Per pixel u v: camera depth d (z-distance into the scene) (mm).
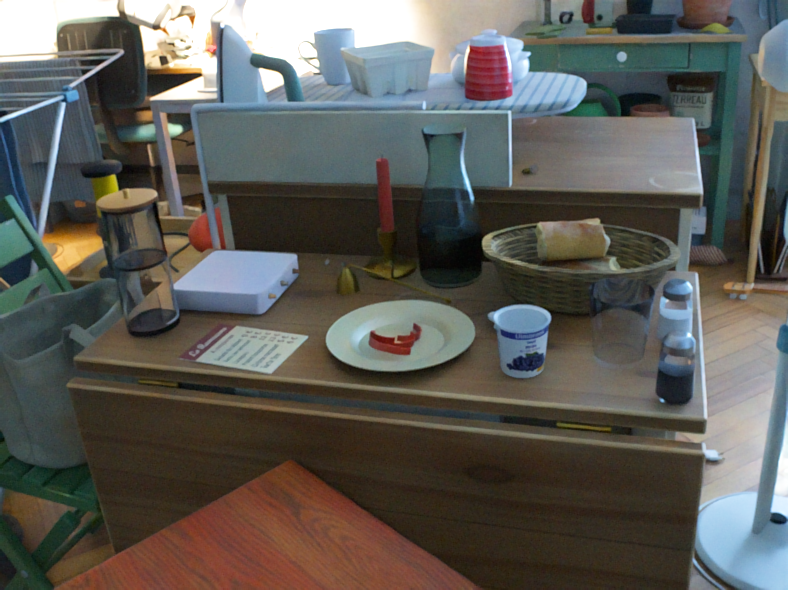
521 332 953
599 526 951
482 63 1405
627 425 914
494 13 3313
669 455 885
